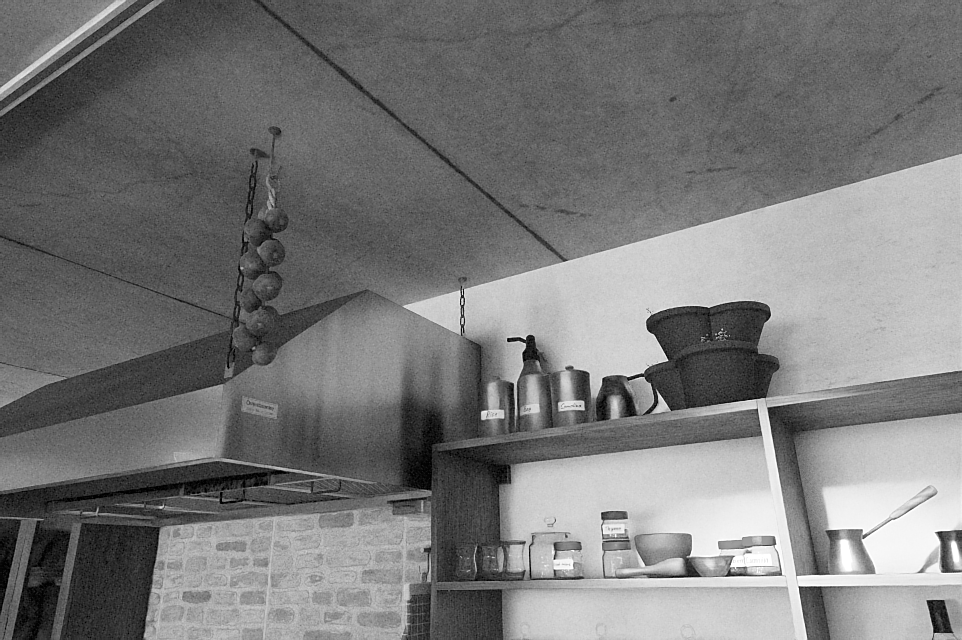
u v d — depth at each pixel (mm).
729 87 1357
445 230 1893
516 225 1874
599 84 1342
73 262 2038
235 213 1785
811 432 1564
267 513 2380
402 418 1734
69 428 1545
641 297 1920
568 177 1653
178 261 2044
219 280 2178
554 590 1779
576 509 1813
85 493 2271
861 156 1592
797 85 1355
